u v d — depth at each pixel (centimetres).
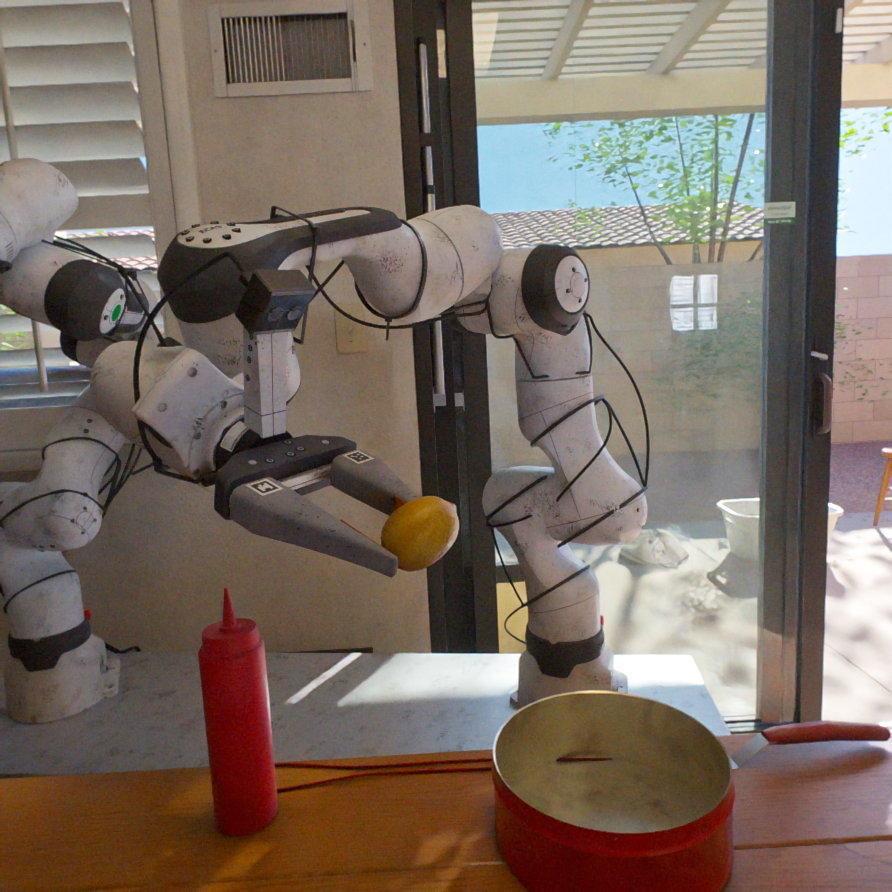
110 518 158.9
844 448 648.2
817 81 154.2
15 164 77.0
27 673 110.4
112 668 127.1
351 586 162.6
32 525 104.5
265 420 50.5
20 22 139.3
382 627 164.3
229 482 45.7
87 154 146.5
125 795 62.0
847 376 607.8
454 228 75.8
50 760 99.7
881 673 223.0
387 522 43.8
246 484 45.9
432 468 164.0
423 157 155.7
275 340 49.6
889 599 282.9
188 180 145.2
